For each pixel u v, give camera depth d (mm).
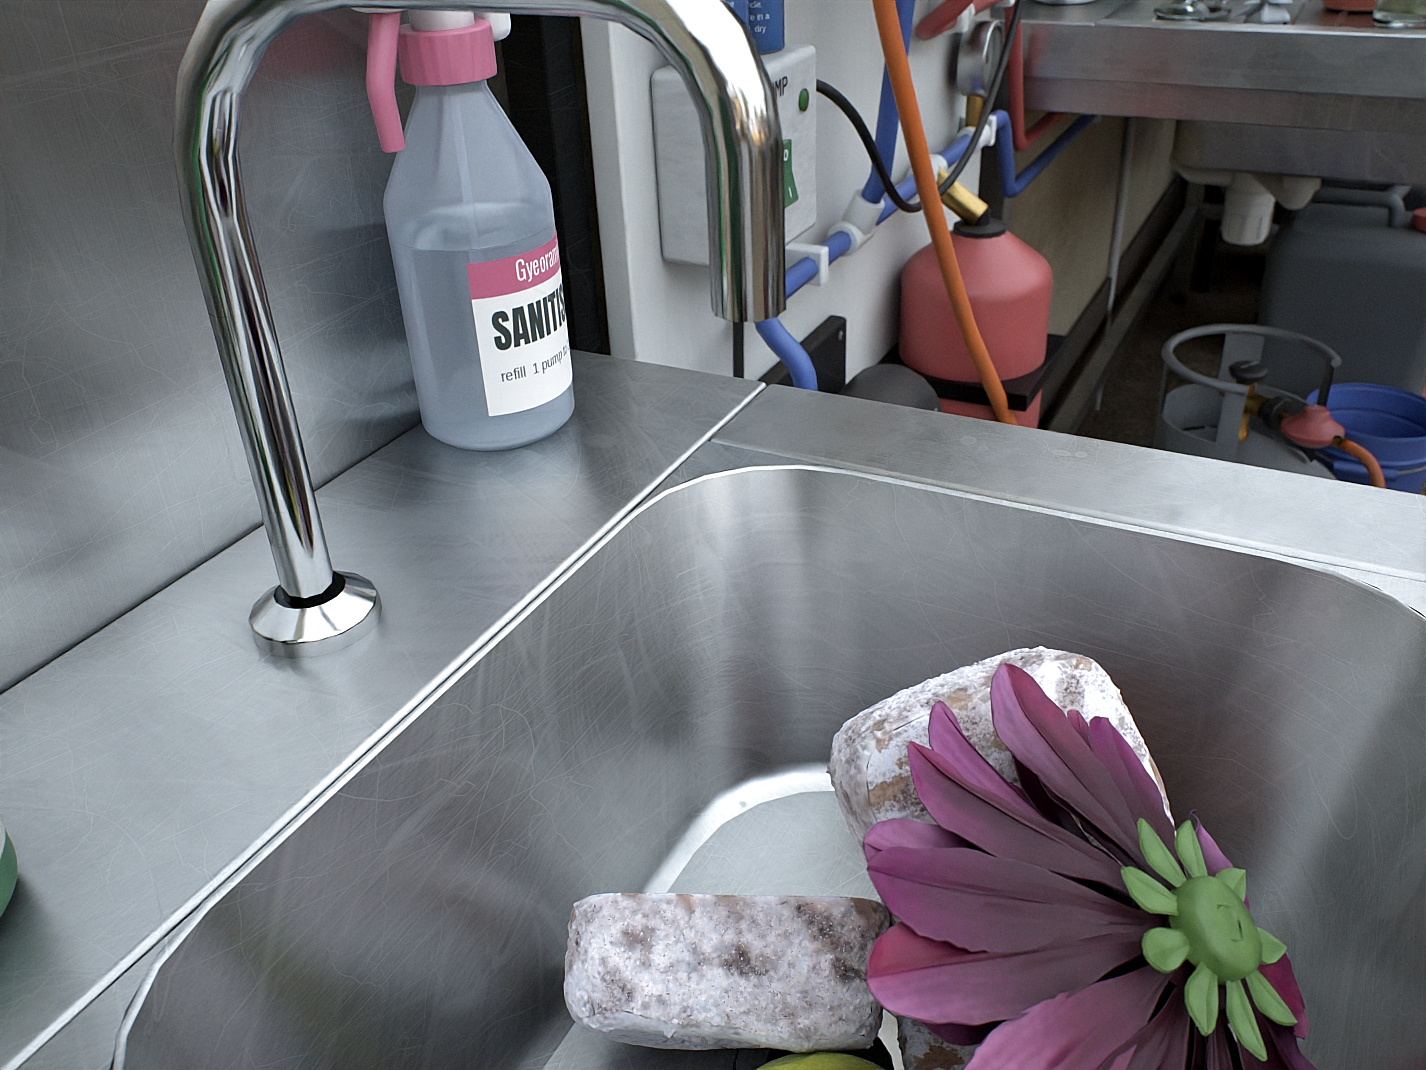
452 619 389
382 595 402
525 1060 386
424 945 353
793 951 329
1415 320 2050
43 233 350
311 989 318
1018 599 445
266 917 307
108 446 383
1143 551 421
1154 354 2697
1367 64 1050
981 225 974
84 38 349
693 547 465
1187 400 1599
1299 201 1736
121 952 280
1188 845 284
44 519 369
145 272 382
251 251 328
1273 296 2144
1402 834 348
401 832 346
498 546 425
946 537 452
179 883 298
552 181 607
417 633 383
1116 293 2403
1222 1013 313
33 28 335
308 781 327
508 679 384
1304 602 399
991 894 261
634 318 659
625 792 437
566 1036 396
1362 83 1058
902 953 252
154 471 400
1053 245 1866
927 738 331
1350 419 2119
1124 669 434
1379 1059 294
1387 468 1950
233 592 407
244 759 336
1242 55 1089
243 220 324
